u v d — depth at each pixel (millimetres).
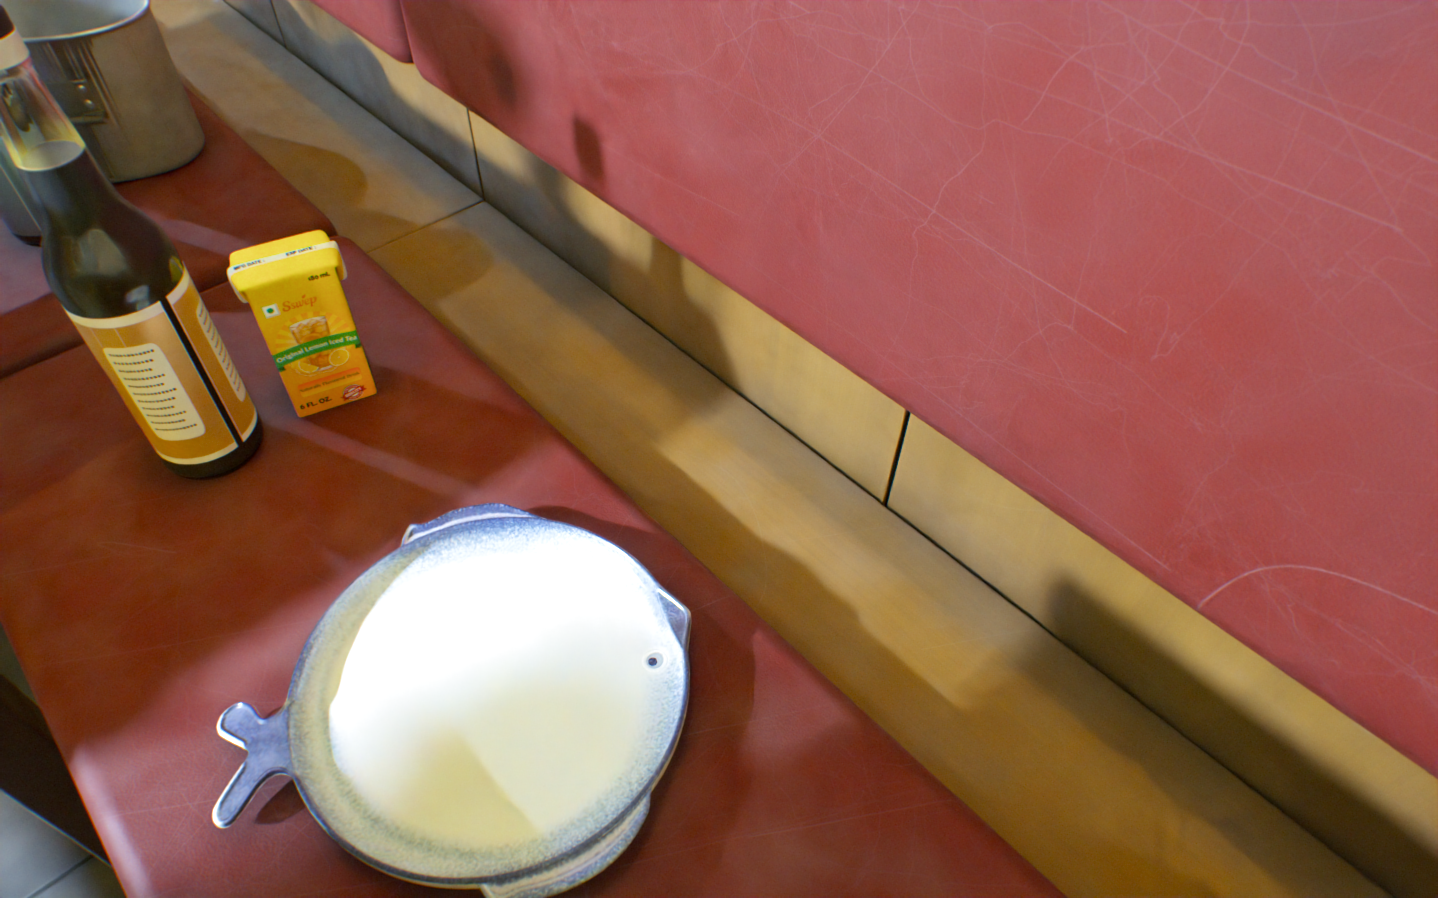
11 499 538
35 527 525
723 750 444
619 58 488
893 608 543
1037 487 416
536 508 541
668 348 691
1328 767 434
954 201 369
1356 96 247
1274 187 275
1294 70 255
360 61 883
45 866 818
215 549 517
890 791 432
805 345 578
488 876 384
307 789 411
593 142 549
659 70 467
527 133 603
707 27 425
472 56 607
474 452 569
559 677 459
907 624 536
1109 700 505
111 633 480
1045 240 346
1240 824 461
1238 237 291
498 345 691
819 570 560
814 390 596
